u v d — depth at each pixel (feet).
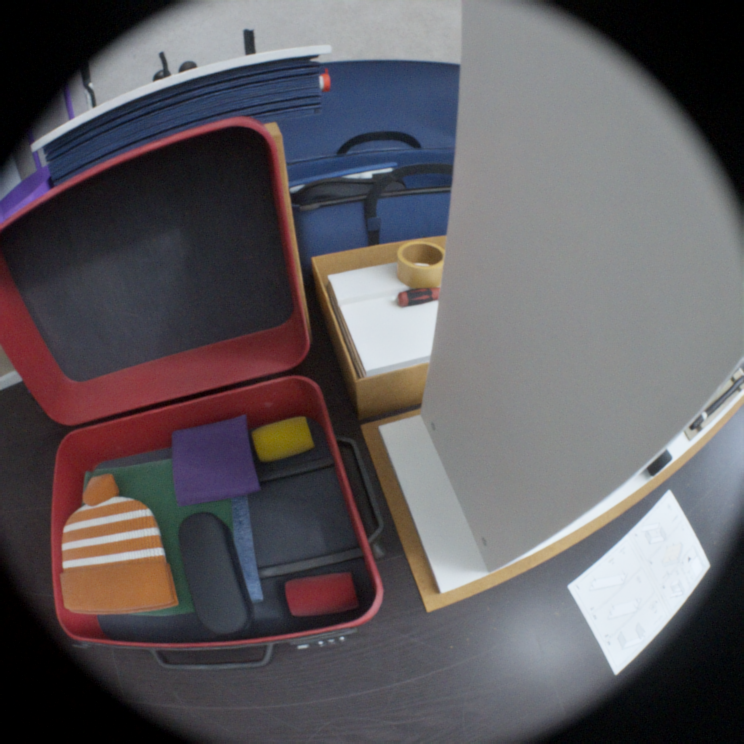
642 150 0.371
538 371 0.873
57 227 1.221
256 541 1.616
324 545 1.611
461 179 0.964
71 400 1.706
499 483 1.219
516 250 0.830
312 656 1.280
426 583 1.489
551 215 0.663
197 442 1.689
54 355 1.638
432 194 2.423
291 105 1.507
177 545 1.396
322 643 1.109
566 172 0.569
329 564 1.522
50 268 1.330
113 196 1.266
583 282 0.635
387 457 1.912
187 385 1.762
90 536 1.277
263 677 1.193
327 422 1.649
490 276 0.987
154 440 1.856
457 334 1.308
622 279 0.527
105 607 1.052
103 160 1.337
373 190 2.273
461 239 1.086
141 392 1.744
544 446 0.906
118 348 1.785
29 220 1.115
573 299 0.680
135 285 1.597
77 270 1.411
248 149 1.361
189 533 1.273
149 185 1.307
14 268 1.216
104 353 1.770
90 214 1.267
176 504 1.524
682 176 0.318
